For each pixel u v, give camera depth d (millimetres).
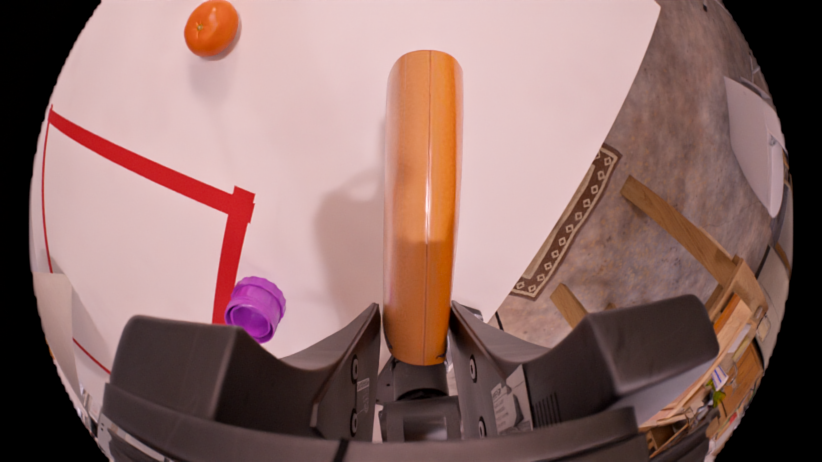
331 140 300
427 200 107
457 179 116
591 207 1310
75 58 200
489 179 324
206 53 229
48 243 322
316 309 383
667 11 920
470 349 96
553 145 311
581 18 254
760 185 960
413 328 111
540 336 1636
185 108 273
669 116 1145
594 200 1295
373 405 117
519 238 354
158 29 230
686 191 1310
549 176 325
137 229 326
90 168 284
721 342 719
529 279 1458
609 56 270
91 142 269
